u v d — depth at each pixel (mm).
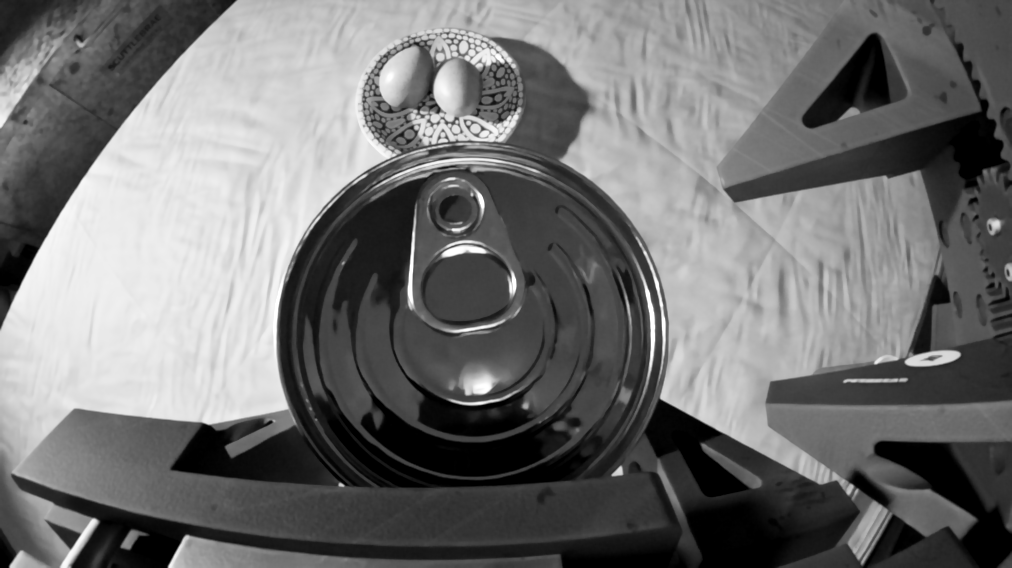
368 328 78
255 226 462
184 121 485
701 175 482
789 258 468
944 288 440
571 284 83
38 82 414
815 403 52
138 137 481
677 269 463
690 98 500
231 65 499
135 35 536
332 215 82
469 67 435
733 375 444
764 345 450
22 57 400
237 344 440
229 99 490
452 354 78
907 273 469
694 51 513
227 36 508
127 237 457
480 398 76
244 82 494
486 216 83
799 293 461
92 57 489
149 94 493
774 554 53
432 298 81
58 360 427
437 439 73
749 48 519
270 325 444
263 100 490
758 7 535
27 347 427
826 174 63
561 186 88
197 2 599
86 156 594
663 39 515
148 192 468
